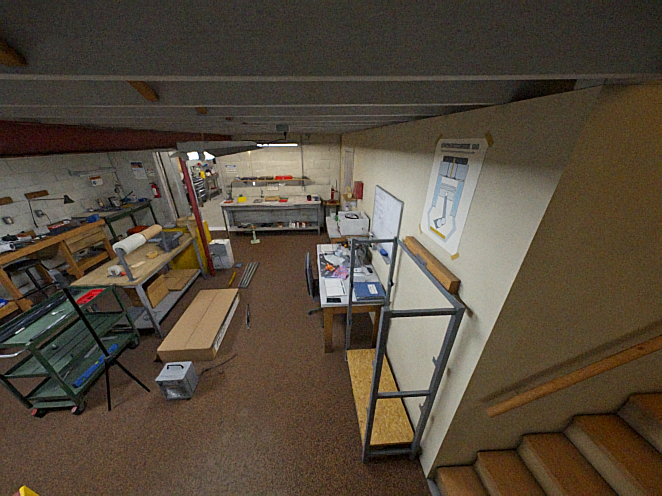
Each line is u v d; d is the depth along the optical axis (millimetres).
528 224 784
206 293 3256
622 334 1015
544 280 855
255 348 2617
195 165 8678
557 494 1218
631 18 440
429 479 1604
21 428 1928
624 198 721
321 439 1819
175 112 1147
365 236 2937
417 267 1625
